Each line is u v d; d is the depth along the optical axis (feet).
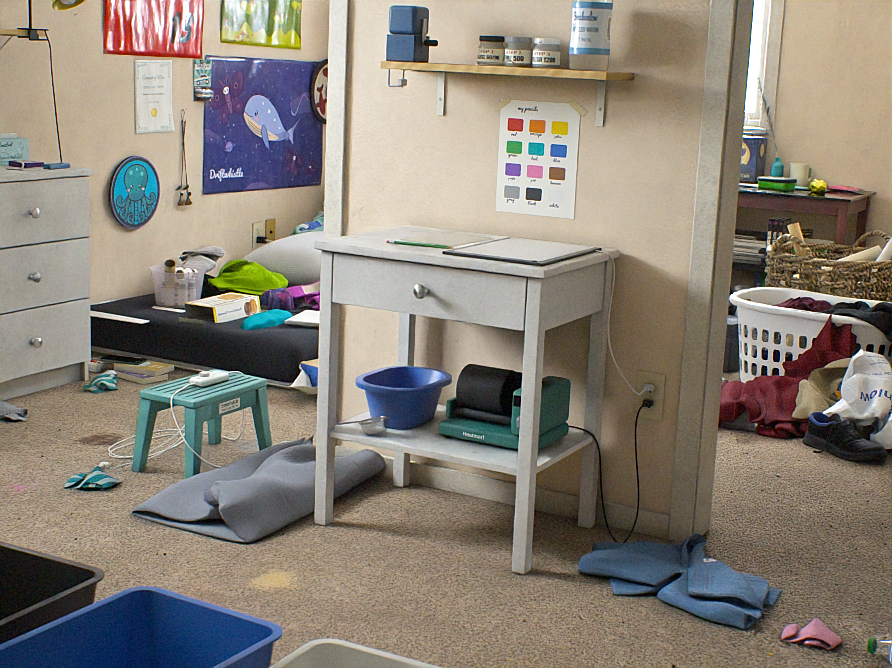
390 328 12.002
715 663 8.737
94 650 7.304
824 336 15.113
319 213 20.264
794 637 9.135
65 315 14.678
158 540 10.454
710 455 10.991
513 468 10.026
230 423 13.749
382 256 10.219
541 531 11.022
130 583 9.606
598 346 10.838
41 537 10.409
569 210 10.983
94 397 14.511
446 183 11.503
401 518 11.183
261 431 12.626
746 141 19.498
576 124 10.839
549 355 11.277
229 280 17.388
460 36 11.227
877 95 19.048
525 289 9.720
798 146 19.693
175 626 7.490
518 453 9.953
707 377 10.637
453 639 8.923
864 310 15.859
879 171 19.193
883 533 11.333
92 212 16.696
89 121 16.444
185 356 15.782
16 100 15.399
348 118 11.881
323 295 10.586
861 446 13.347
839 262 16.554
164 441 13.034
